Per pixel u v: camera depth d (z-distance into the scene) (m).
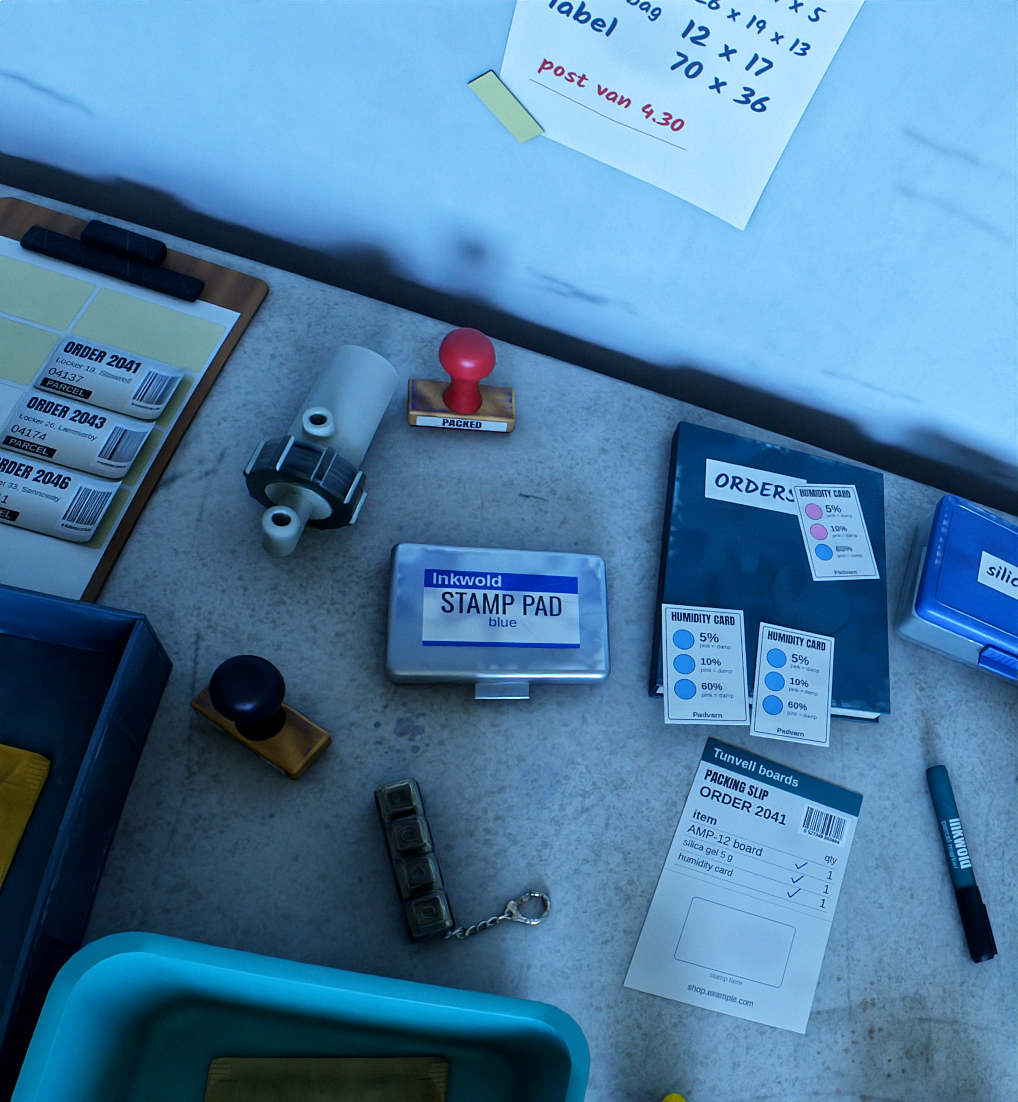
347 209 0.493
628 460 0.572
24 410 0.382
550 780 0.472
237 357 0.458
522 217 0.509
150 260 0.436
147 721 0.367
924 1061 0.524
